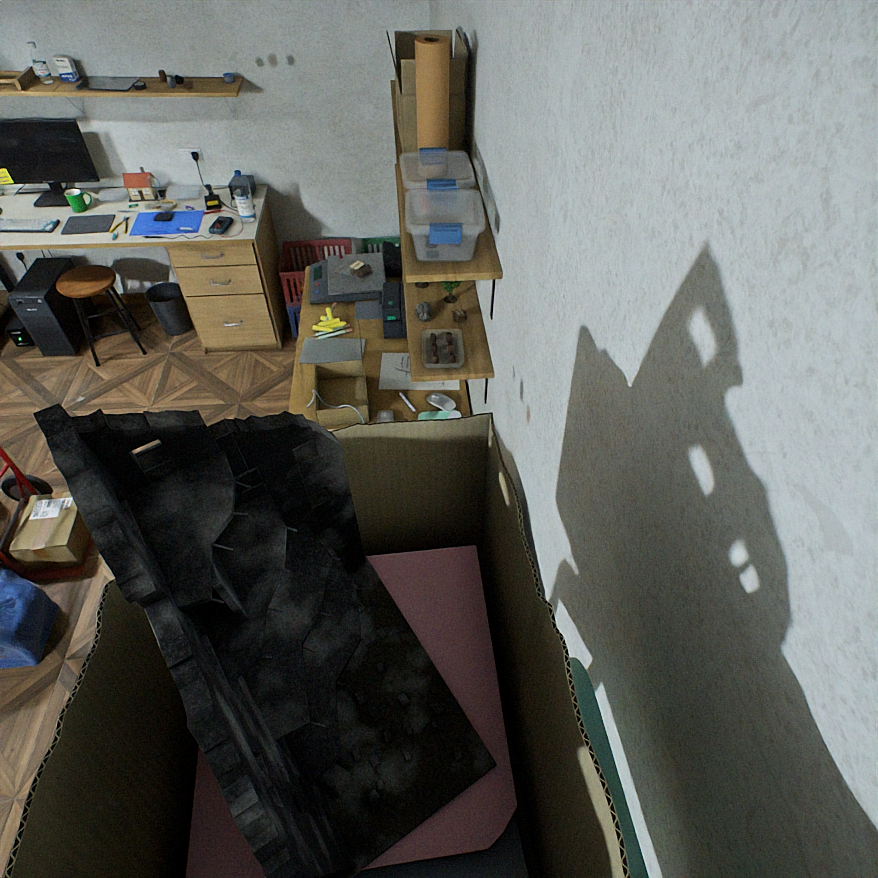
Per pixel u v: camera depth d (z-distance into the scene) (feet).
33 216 10.500
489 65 4.572
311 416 7.013
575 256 2.696
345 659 1.631
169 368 11.703
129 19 9.513
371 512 2.148
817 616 1.215
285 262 12.056
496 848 1.690
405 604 1.993
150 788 1.533
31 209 10.659
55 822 1.127
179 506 1.151
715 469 1.583
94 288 10.763
